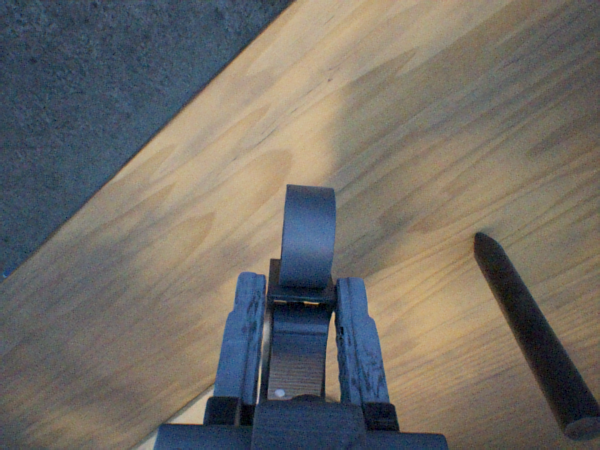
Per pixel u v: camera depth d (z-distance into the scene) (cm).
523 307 21.0
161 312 32.5
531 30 20.9
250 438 11.1
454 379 35.7
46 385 38.1
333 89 22.8
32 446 43.9
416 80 22.4
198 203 27.0
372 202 26.5
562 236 27.4
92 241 29.0
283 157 25.1
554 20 20.6
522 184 25.5
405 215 27.0
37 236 141.3
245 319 15.0
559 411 16.9
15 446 44.0
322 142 24.5
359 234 27.9
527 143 24.1
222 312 32.3
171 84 112.1
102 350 35.2
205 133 24.4
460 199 26.2
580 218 26.7
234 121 23.9
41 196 132.6
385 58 21.8
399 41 21.3
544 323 20.1
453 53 21.6
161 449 10.7
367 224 27.4
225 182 26.1
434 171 25.2
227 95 23.1
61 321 33.4
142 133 119.9
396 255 28.7
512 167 24.9
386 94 22.8
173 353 35.1
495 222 27.0
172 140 24.7
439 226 27.3
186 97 113.9
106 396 38.7
